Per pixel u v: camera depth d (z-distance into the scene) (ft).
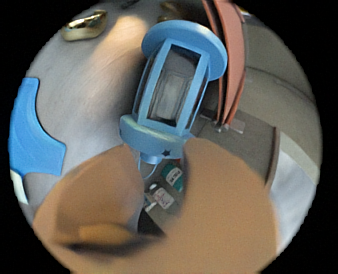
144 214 0.781
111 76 0.281
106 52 0.185
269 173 0.639
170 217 1.051
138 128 0.239
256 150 0.931
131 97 0.418
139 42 0.237
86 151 0.360
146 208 0.953
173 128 0.286
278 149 0.642
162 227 0.996
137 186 0.248
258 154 0.889
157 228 0.665
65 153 0.260
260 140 0.944
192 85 0.223
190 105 0.252
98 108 0.322
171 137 0.255
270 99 1.017
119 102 0.386
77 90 0.201
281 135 0.725
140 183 0.285
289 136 0.536
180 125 0.282
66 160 0.272
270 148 0.785
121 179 0.177
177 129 0.288
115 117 0.413
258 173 0.781
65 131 0.231
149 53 0.257
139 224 0.580
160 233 0.607
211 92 1.076
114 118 0.411
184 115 0.267
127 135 0.262
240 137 1.165
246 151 1.022
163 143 0.248
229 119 0.869
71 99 0.199
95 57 0.169
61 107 0.174
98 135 0.384
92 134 0.355
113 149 0.186
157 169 1.011
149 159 0.424
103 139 0.416
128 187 0.198
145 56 0.288
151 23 0.164
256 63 1.433
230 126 0.851
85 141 0.337
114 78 0.297
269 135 0.860
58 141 0.210
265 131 0.932
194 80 0.216
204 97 0.991
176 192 1.228
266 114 1.006
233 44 0.228
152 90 0.231
